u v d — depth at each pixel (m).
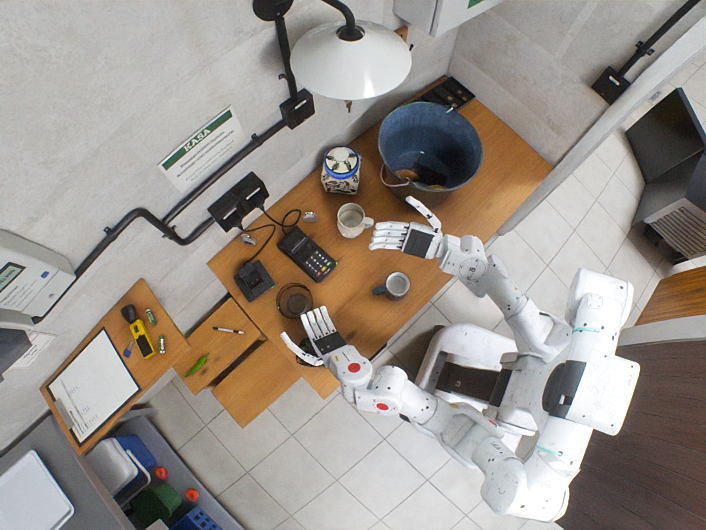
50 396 0.910
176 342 0.958
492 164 1.345
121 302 0.983
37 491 0.943
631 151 2.246
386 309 1.220
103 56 0.449
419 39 1.095
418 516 1.717
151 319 0.957
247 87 0.768
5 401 0.841
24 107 0.418
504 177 1.333
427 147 1.320
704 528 0.832
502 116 1.410
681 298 1.653
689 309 1.530
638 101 0.846
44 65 0.401
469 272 0.912
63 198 0.584
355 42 0.518
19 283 0.552
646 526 0.921
